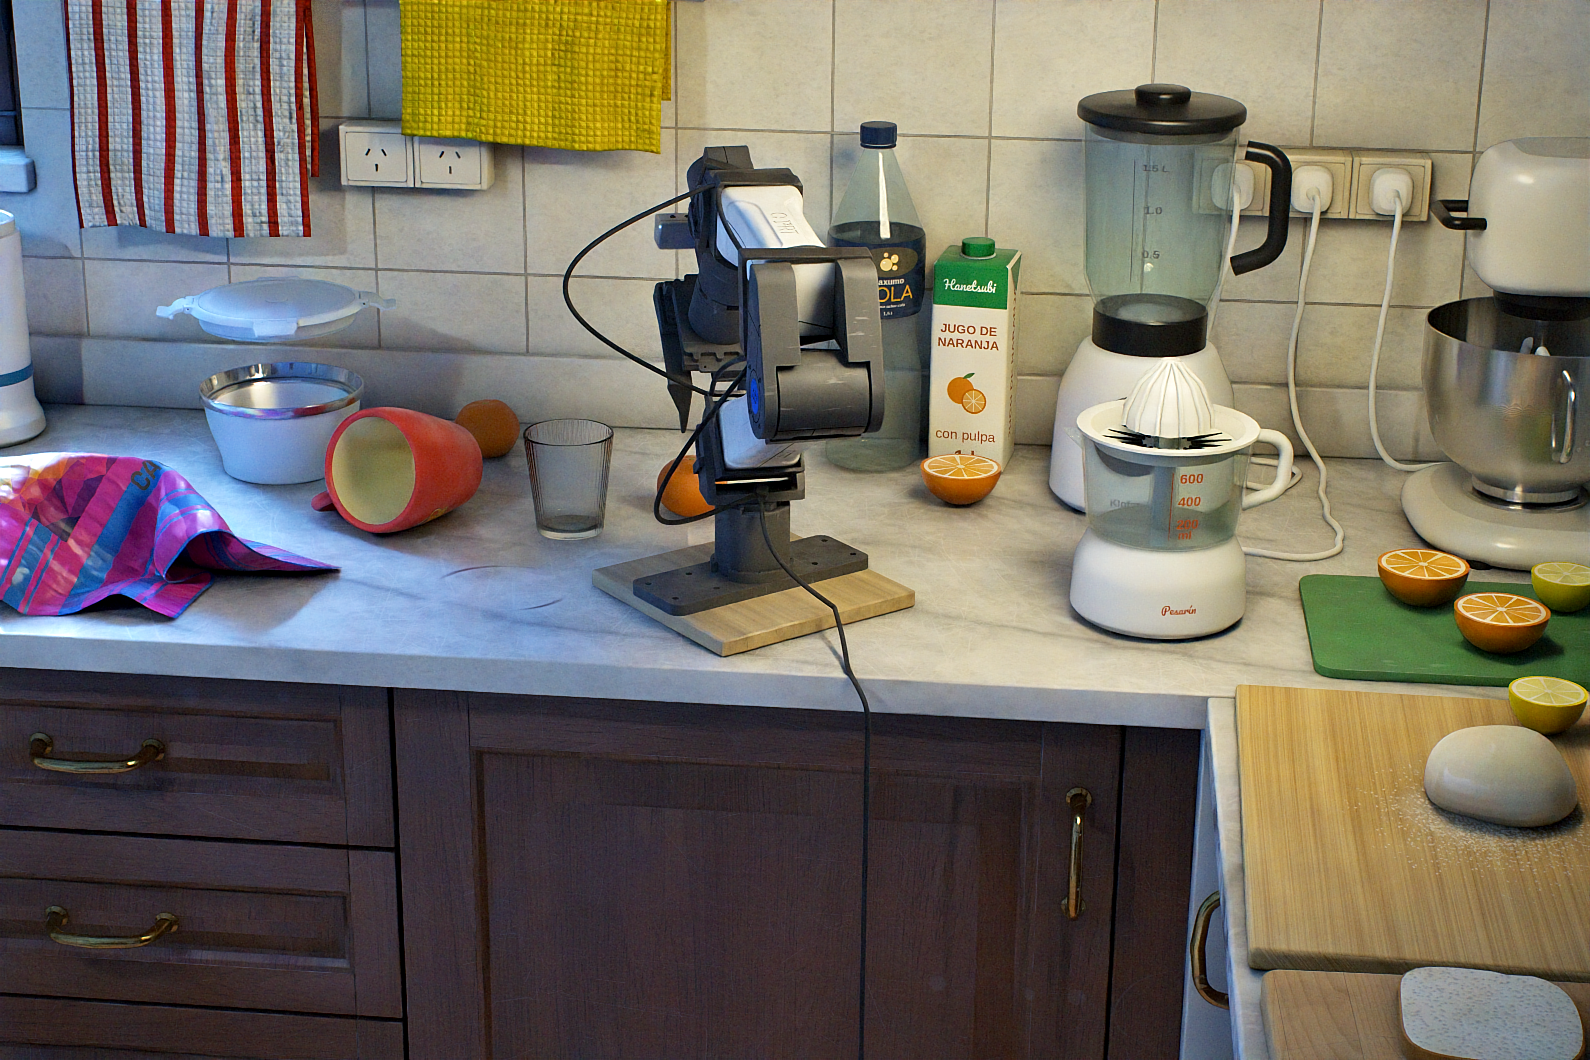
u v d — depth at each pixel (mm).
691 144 2588
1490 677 2078
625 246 2629
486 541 2368
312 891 2253
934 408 2544
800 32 2540
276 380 2598
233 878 2256
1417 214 2499
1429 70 2488
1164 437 2163
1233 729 2001
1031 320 2609
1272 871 1750
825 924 2211
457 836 2220
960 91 2543
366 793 2216
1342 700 2014
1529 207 2260
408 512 2336
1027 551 2356
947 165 2567
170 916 2272
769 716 2153
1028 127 2547
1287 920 1687
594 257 2636
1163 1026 2211
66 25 2544
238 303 2493
